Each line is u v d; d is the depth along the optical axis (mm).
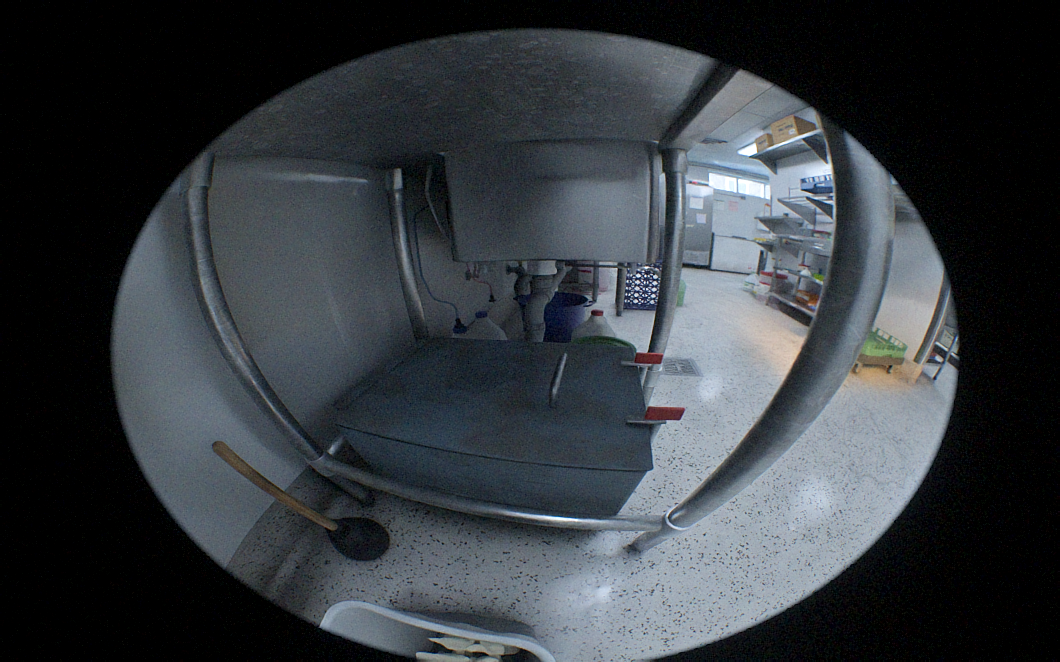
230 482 243
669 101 184
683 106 191
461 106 226
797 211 1461
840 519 283
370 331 651
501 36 60
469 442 316
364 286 604
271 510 300
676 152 349
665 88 149
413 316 688
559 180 470
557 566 366
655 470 599
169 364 179
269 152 195
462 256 613
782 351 1182
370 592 257
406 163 492
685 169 372
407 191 653
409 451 336
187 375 211
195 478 177
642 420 335
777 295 1864
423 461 346
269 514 290
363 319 621
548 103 232
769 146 1297
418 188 696
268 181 257
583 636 188
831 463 471
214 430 247
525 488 338
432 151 427
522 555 395
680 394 905
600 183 459
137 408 111
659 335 597
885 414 566
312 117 147
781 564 245
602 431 329
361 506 484
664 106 203
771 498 436
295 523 342
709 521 423
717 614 176
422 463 351
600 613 243
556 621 231
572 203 498
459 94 187
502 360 518
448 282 1016
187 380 211
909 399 581
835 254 89
